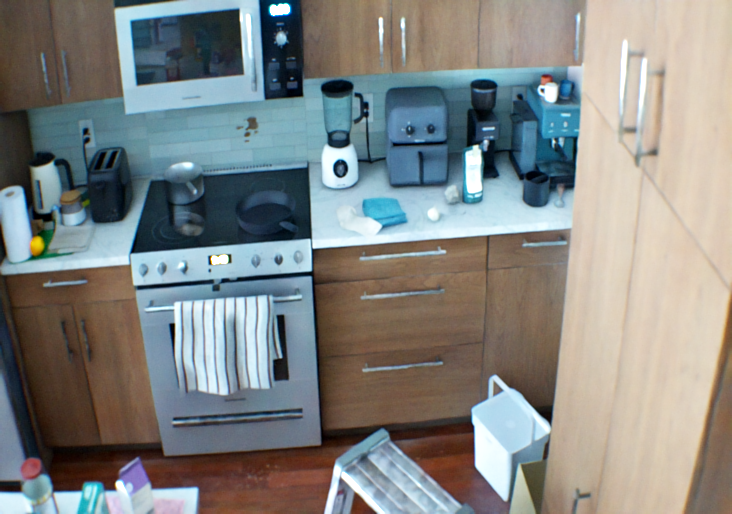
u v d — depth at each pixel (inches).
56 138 140.50
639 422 61.01
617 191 63.92
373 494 93.55
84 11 119.52
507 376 141.87
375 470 96.63
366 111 141.80
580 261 74.55
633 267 61.29
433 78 143.77
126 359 132.62
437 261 130.96
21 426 130.82
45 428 136.92
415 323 135.33
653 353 57.87
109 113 139.89
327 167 137.98
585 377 74.42
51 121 139.09
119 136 141.87
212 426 138.48
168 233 128.60
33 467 77.55
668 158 53.49
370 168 145.25
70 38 120.96
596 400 71.41
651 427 58.54
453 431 147.67
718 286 46.90
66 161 132.81
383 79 143.04
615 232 64.92
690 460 51.51
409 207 133.57
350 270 130.02
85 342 128.56
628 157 61.03
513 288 134.54
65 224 131.00
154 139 142.89
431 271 131.60
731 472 51.73
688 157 50.26
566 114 132.56
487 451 134.60
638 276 60.33
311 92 142.58
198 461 142.58
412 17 125.88
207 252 125.06
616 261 65.02
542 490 119.12
